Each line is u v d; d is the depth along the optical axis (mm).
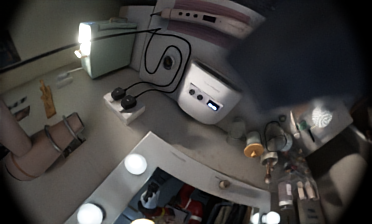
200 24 247
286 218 136
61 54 319
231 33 203
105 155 214
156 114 389
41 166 63
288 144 237
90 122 256
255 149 289
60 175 106
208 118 326
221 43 265
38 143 70
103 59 344
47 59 242
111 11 450
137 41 443
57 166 114
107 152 223
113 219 90
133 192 150
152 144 253
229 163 323
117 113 303
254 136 327
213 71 322
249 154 311
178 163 237
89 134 230
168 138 333
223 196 190
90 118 265
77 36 358
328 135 154
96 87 369
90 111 282
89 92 334
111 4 404
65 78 280
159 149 250
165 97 476
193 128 398
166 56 359
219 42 266
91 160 184
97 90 360
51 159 89
